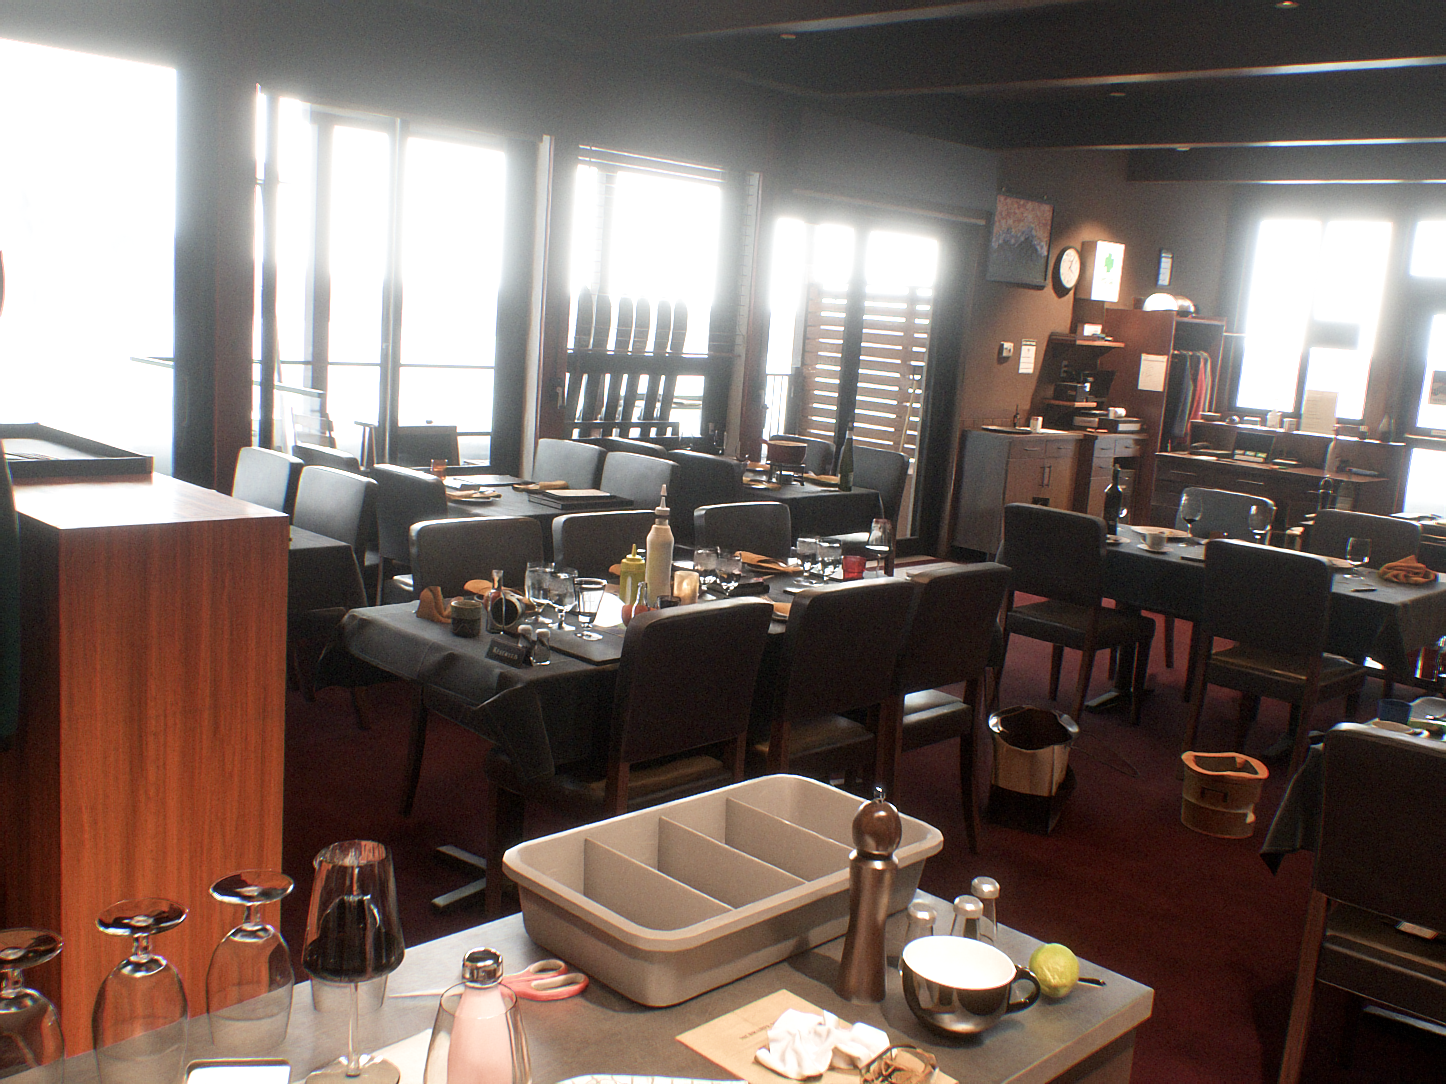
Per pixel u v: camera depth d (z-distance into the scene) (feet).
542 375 22.947
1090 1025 5.044
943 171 29.040
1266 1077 10.489
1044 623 18.844
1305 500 27.092
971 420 31.962
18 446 9.582
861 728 13.275
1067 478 32.905
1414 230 36.308
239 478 18.520
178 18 17.810
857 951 5.060
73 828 7.257
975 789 14.489
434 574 13.775
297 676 18.232
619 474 21.142
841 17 18.104
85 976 7.443
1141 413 34.818
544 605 13.230
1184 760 15.722
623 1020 4.829
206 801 7.769
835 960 5.397
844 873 5.412
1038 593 18.860
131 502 7.845
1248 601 16.749
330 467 18.719
